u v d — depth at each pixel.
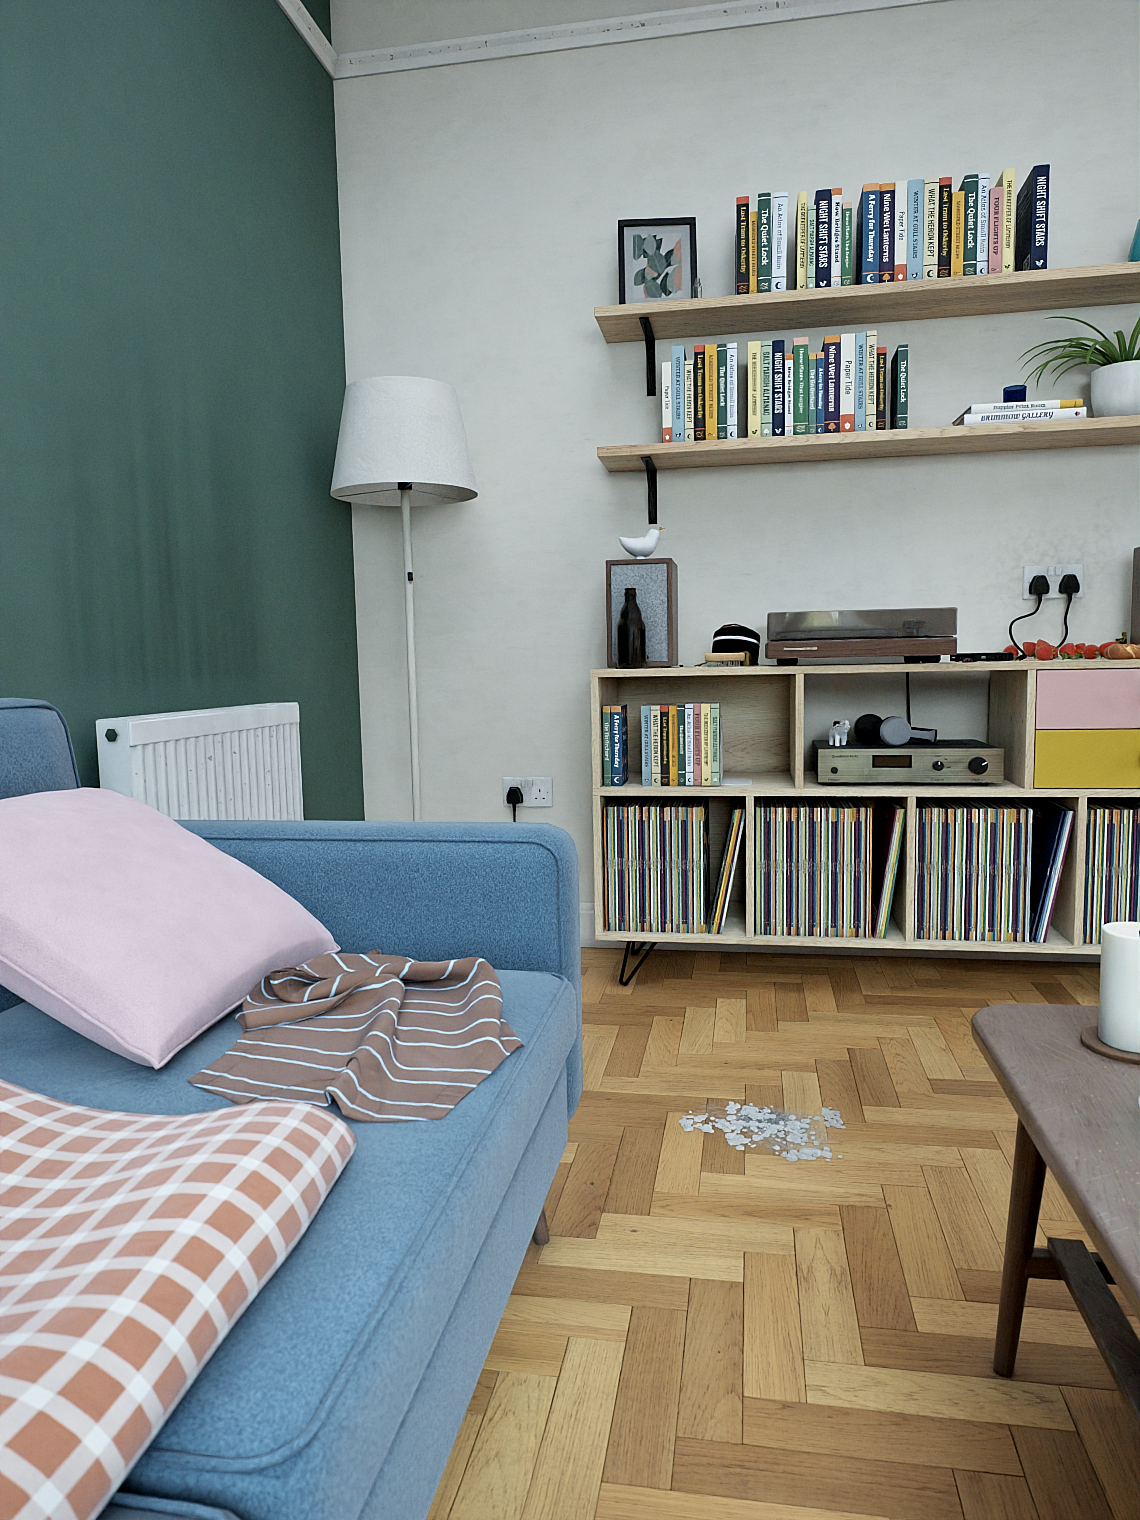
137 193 1.879
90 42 1.745
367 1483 0.581
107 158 1.791
